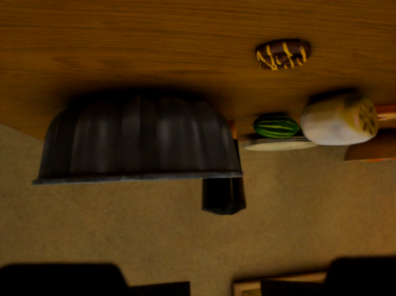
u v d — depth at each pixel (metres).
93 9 0.163
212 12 0.172
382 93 0.385
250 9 0.171
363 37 0.215
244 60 0.249
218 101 0.386
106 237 0.851
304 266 0.976
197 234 0.909
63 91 0.311
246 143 0.804
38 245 0.810
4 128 0.818
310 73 0.291
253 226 0.950
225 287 0.913
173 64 0.250
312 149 1.021
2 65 0.235
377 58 0.259
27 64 0.235
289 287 0.078
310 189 1.006
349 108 0.336
